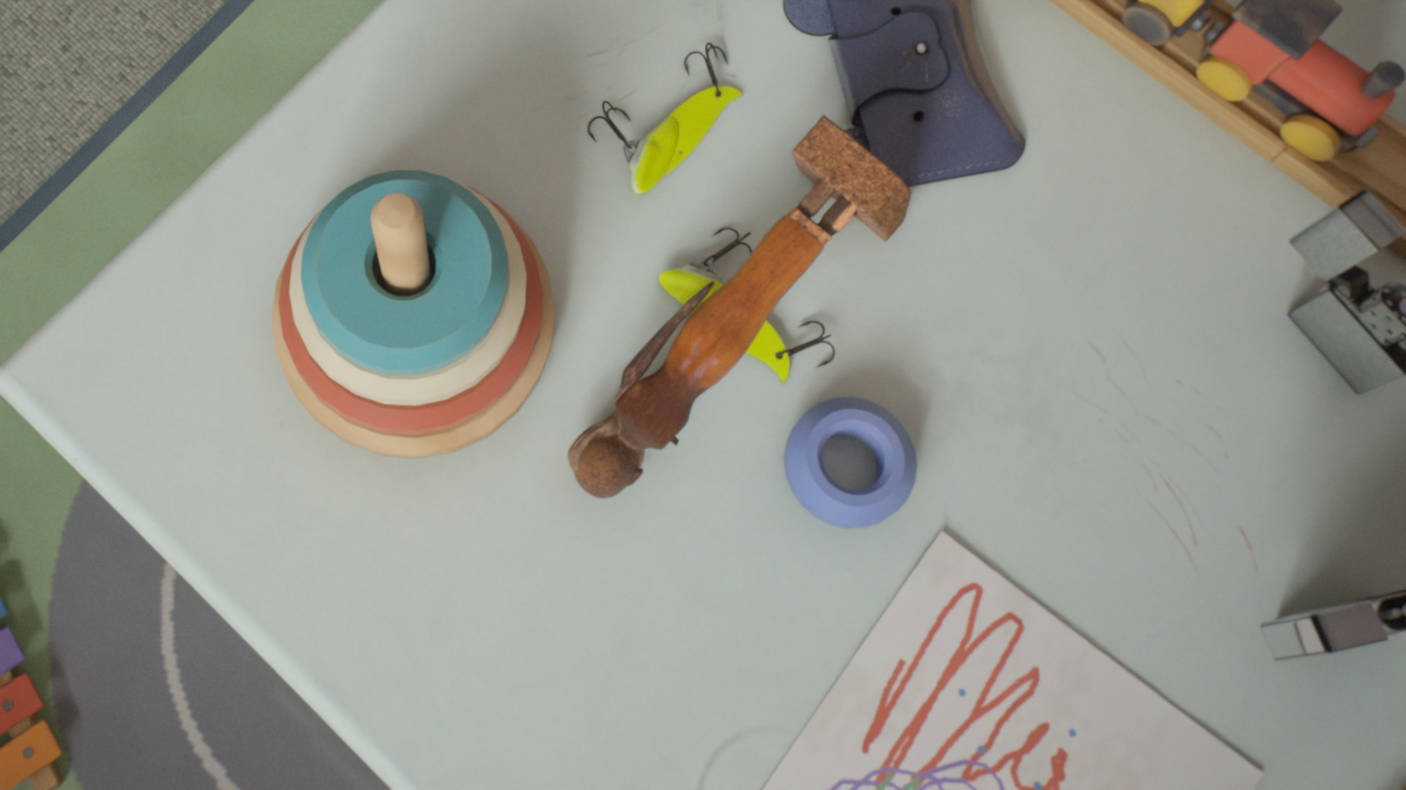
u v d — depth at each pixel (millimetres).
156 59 1235
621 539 614
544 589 608
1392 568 610
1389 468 622
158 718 1072
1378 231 576
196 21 1245
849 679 596
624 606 606
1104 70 677
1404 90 673
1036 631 601
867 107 662
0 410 1141
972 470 622
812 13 685
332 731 1068
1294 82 632
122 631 1090
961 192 659
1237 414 629
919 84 656
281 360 623
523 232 639
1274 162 660
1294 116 644
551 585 608
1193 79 662
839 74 673
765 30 684
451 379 578
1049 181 661
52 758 1042
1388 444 625
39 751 1043
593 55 681
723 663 599
